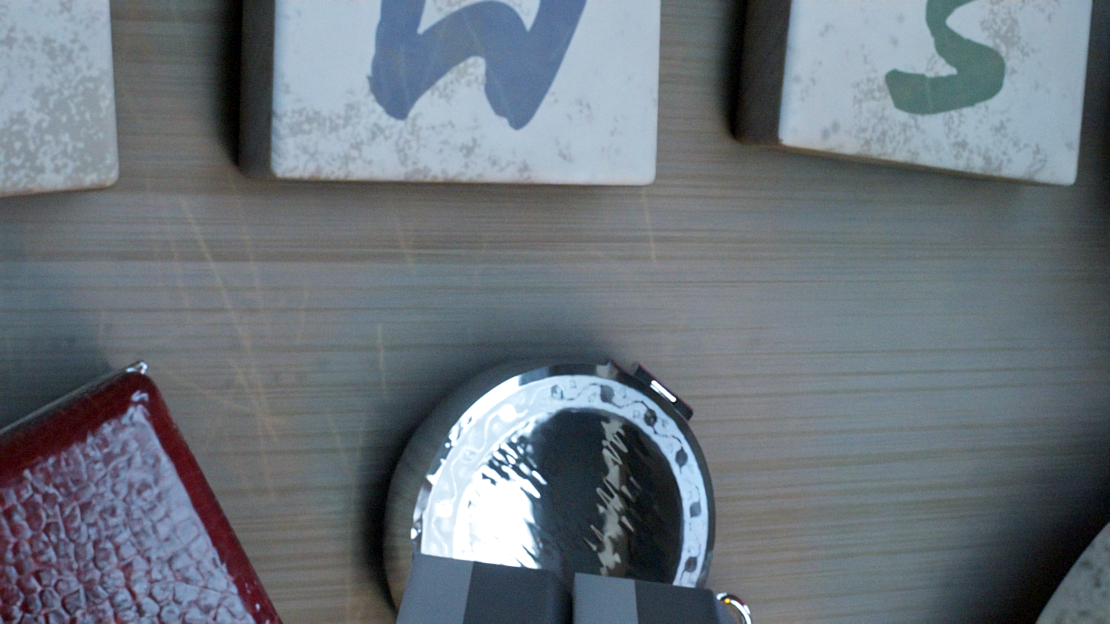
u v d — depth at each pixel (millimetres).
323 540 329
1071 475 397
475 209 338
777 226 364
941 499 383
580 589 116
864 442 375
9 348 305
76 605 288
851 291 371
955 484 385
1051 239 391
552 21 326
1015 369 389
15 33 288
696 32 354
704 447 360
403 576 325
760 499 365
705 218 357
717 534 362
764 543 366
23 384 306
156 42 312
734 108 358
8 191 290
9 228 304
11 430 295
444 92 318
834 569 373
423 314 335
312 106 309
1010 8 366
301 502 327
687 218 355
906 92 357
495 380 330
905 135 357
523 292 342
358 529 332
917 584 382
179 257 316
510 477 327
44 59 290
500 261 340
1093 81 394
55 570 287
